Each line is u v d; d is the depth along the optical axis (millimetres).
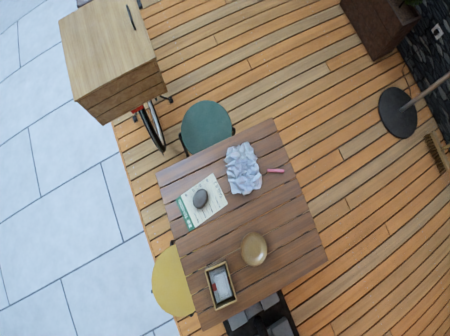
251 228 969
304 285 1609
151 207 1682
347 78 1957
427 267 1647
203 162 1017
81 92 788
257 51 1956
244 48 1958
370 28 1868
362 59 1982
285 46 1976
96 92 813
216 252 947
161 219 1667
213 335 1529
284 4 2065
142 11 2008
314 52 1985
